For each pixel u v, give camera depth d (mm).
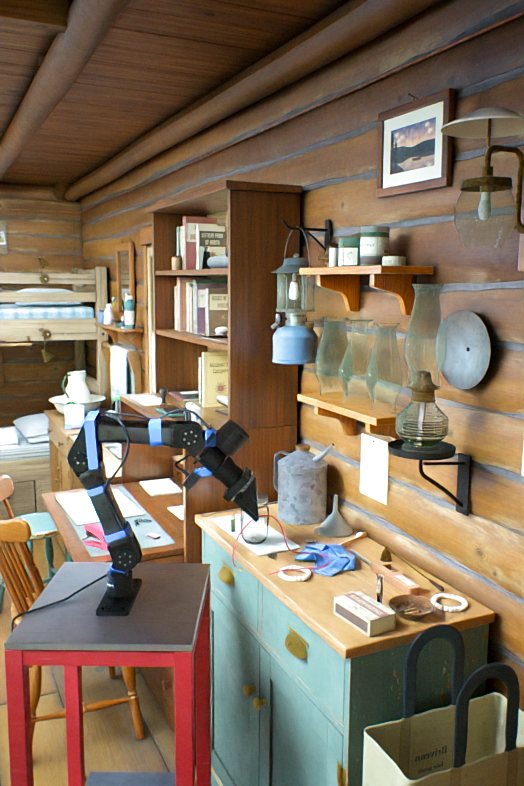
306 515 2075
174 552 2236
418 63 1702
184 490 2205
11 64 2390
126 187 4221
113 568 1670
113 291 4643
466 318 1560
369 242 1732
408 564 1741
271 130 2433
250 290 2201
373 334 1947
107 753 2409
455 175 1597
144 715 2620
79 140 3667
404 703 1405
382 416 1690
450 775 1267
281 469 2093
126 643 1506
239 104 2447
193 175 3144
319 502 2088
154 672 2663
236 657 1987
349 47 1846
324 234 2161
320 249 2165
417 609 1535
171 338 2967
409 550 1842
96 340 4776
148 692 2766
